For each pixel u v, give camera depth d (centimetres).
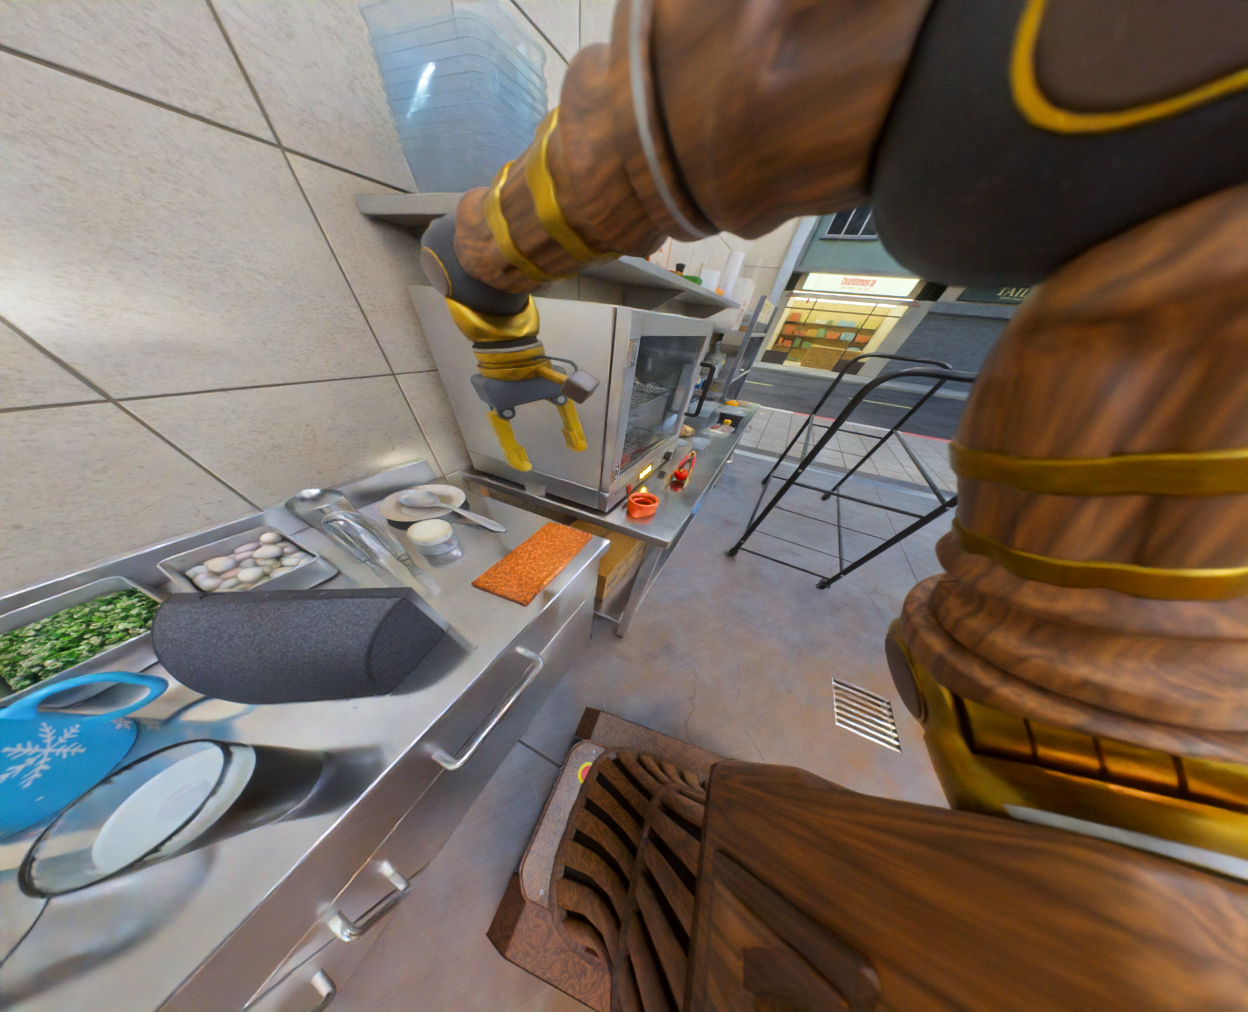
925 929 9.9
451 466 73.1
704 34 6.6
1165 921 6.7
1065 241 6.0
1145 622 8.6
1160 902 6.9
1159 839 9.9
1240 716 8.9
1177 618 8.3
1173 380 6.1
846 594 148.8
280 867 21.3
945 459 350.4
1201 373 5.9
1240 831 10.5
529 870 56.7
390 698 30.8
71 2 22.3
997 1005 7.9
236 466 41.5
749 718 97.3
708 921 19.6
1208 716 9.2
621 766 69.0
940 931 9.5
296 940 28.2
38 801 21.4
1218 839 10.4
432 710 30.2
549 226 13.1
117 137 25.7
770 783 20.2
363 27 33.4
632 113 8.3
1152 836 10.0
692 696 101.3
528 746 85.6
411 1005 53.0
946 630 14.5
